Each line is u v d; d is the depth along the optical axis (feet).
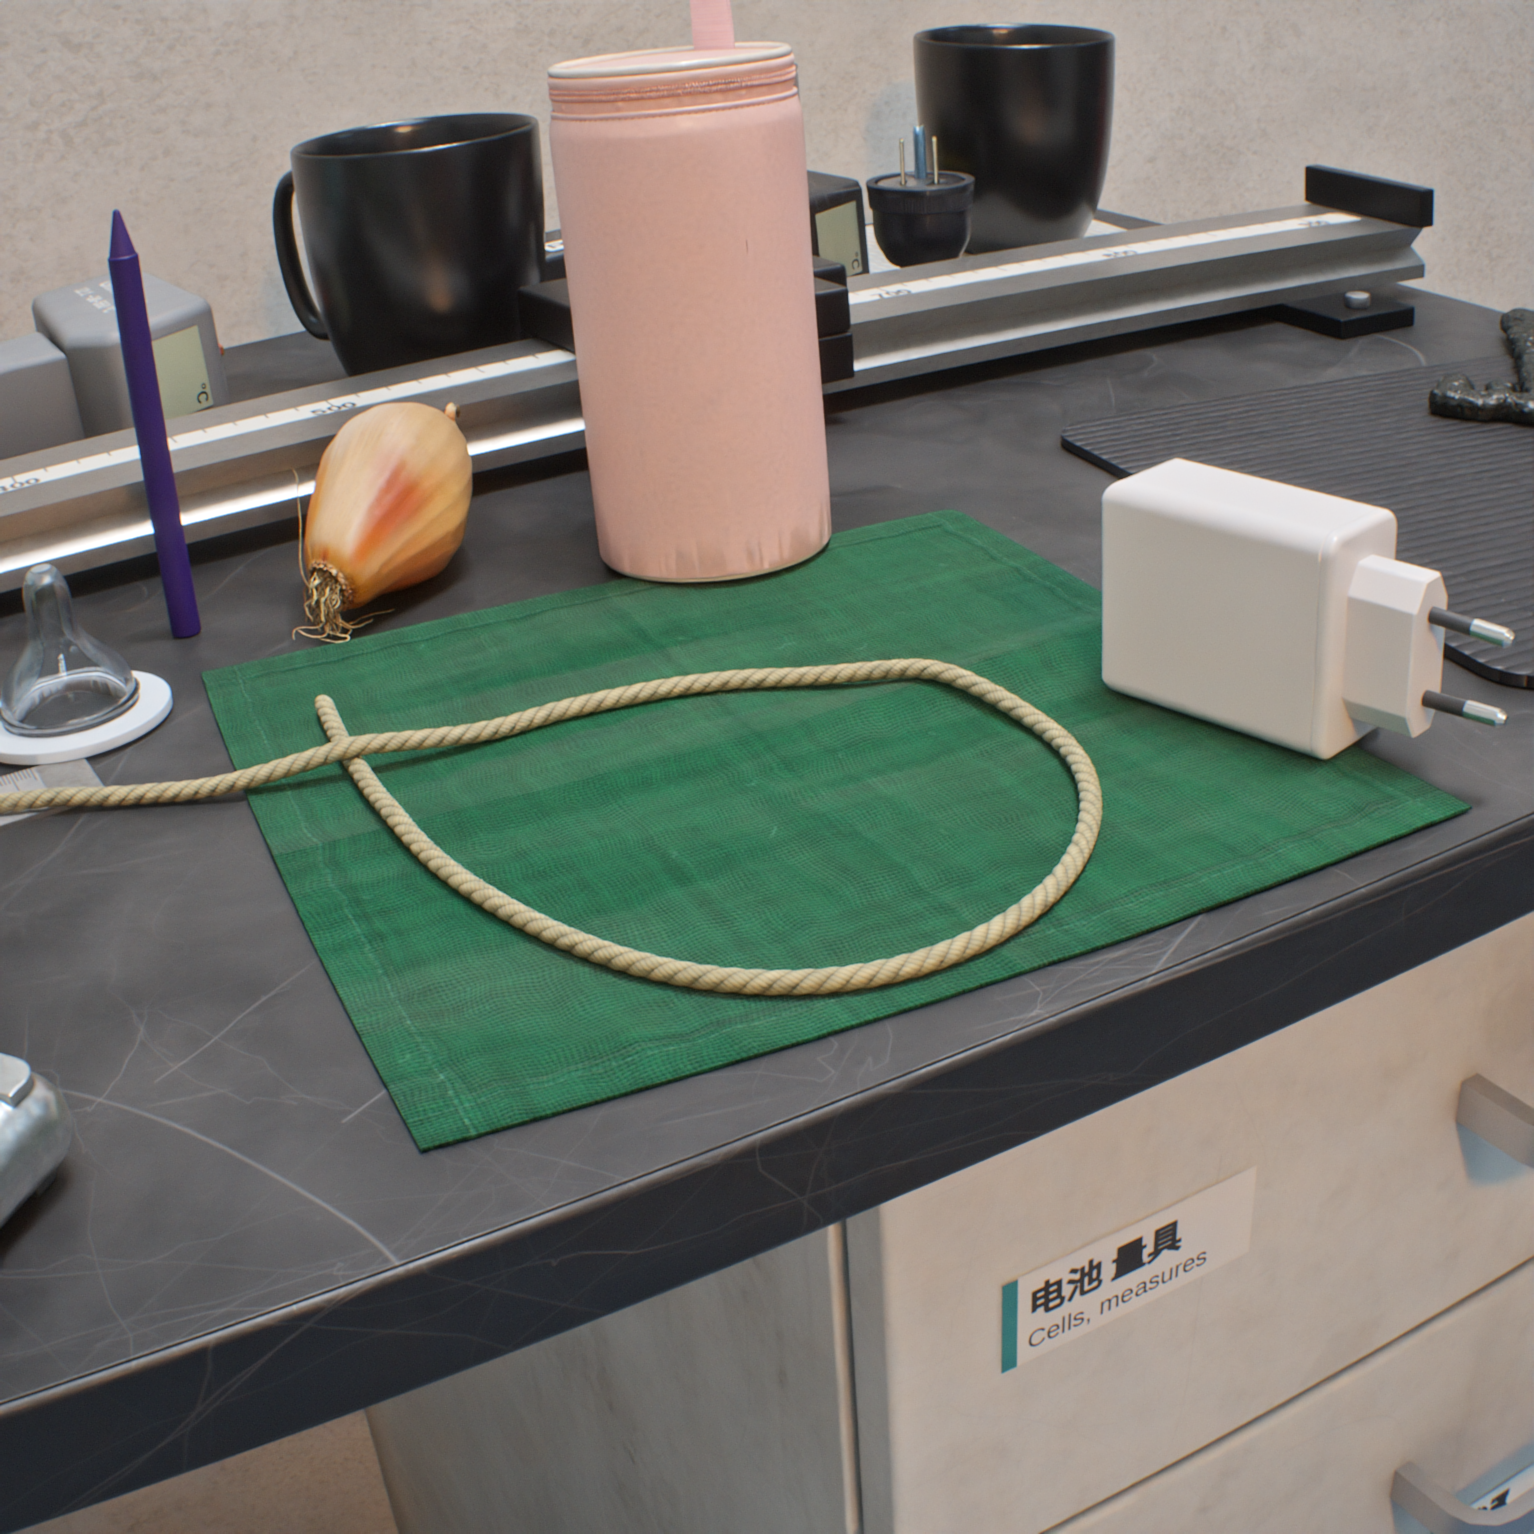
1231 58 3.360
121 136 2.502
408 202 2.108
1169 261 2.347
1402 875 1.233
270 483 1.898
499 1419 2.476
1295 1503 1.693
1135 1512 1.563
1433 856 1.247
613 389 1.669
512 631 1.663
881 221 2.521
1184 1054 1.183
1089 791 1.313
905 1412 1.362
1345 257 2.494
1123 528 1.403
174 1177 1.024
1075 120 2.675
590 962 1.192
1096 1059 1.144
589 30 2.776
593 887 1.272
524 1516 2.540
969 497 1.902
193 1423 0.922
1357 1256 1.580
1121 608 1.432
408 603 1.746
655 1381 1.814
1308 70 3.456
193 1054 1.129
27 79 2.407
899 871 1.266
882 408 2.183
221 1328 0.916
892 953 1.180
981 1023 1.115
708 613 1.670
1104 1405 1.478
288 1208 0.997
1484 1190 1.647
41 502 1.780
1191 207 3.438
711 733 1.456
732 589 1.714
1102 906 1.212
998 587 1.680
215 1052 1.130
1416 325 2.421
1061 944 1.177
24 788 1.452
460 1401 2.664
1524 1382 1.837
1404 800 1.304
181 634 1.708
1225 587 1.356
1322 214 2.586
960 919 1.210
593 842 1.326
